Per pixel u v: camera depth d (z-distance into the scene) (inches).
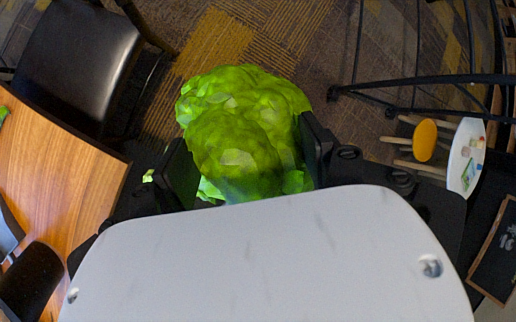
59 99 18.00
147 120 37.60
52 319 12.15
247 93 4.83
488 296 41.34
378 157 52.55
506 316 22.48
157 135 38.67
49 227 11.07
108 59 18.73
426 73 51.58
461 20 52.72
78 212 11.54
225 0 35.78
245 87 4.85
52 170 10.54
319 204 2.02
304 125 4.06
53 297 11.92
